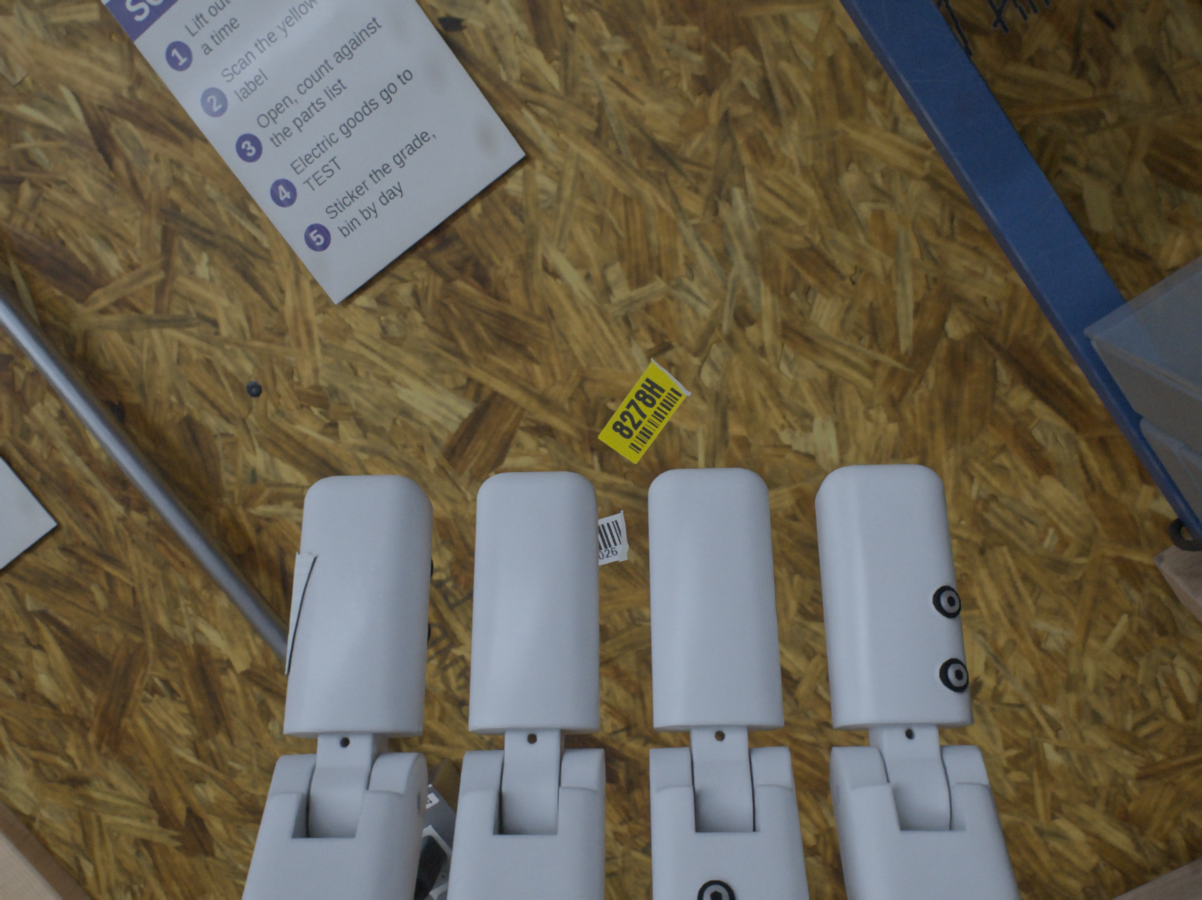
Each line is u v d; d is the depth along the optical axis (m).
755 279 0.608
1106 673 0.644
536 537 0.117
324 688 0.112
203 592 0.707
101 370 0.674
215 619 0.712
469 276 0.628
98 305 0.663
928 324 0.602
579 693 0.112
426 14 0.592
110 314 0.663
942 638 0.112
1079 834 0.674
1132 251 0.579
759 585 0.115
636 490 0.651
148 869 0.774
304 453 0.672
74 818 0.770
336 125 0.611
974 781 0.108
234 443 0.676
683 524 0.117
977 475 0.622
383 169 0.614
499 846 0.103
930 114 0.490
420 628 0.119
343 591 0.116
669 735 0.692
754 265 0.606
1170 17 0.547
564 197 0.609
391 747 0.721
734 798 0.108
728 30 0.575
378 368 0.651
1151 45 0.551
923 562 0.115
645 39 0.581
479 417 0.651
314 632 0.114
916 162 0.580
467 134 0.602
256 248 0.640
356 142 0.612
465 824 0.106
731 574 0.115
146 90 0.623
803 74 0.576
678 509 0.117
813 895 0.710
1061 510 0.621
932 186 0.583
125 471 0.660
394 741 0.719
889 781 0.109
